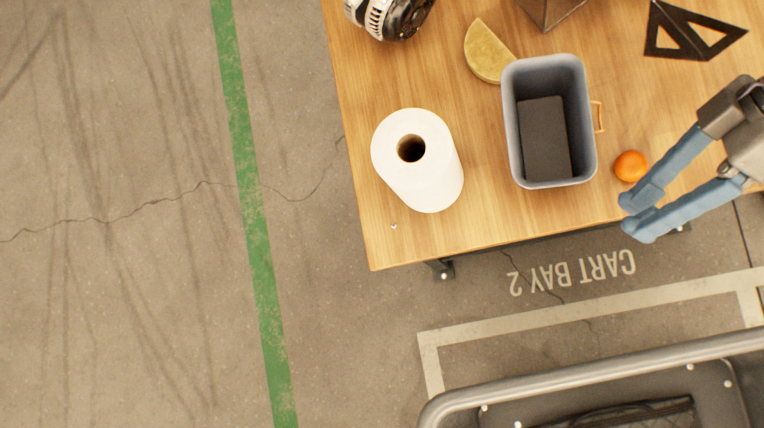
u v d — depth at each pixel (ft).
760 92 2.006
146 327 7.407
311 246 7.195
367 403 6.860
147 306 7.439
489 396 4.393
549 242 6.755
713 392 5.859
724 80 3.941
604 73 4.072
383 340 6.919
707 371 5.891
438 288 6.891
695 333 6.395
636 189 2.437
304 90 7.456
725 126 2.066
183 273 7.416
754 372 5.441
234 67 7.647
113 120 7.835
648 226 2.289
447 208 4.131
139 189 7.653
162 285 7.441
